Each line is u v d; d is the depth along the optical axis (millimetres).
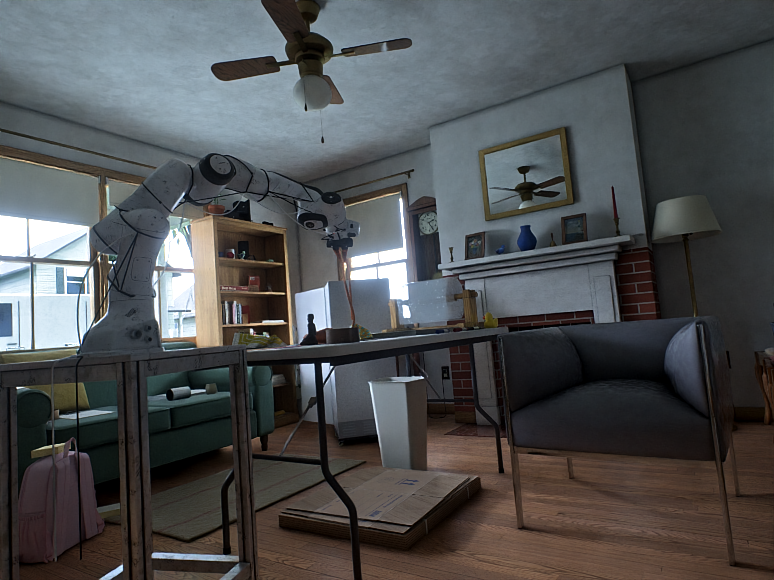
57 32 2570
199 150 4266
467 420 3892
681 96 3480
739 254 3271
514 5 2651
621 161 3356
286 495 2428
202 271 4123
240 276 4602
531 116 3701
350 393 3463
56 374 1118
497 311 3751
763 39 3201
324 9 2559
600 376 2162
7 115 3224
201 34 2682
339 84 3336
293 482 2653
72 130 3555
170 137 3957
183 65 2963
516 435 1859
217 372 3632
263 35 2735
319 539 1894
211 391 3398
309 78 2413
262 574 1647
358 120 3924
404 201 4677
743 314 3250
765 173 3210
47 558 1884
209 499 2478
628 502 2012
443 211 4075
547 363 1979
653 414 1605
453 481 2260
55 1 2345
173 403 3029
